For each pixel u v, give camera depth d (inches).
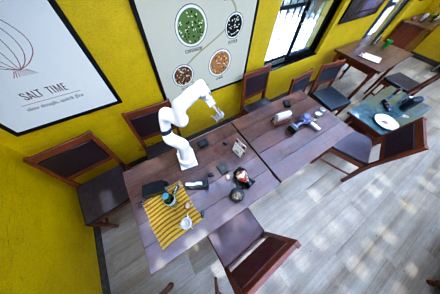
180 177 43.01
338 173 77.81
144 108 50.94
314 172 77.65
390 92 86.54
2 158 38.64
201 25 43.91
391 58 85.15
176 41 43.49
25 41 29.17
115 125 53.84
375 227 64.65
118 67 41.27
